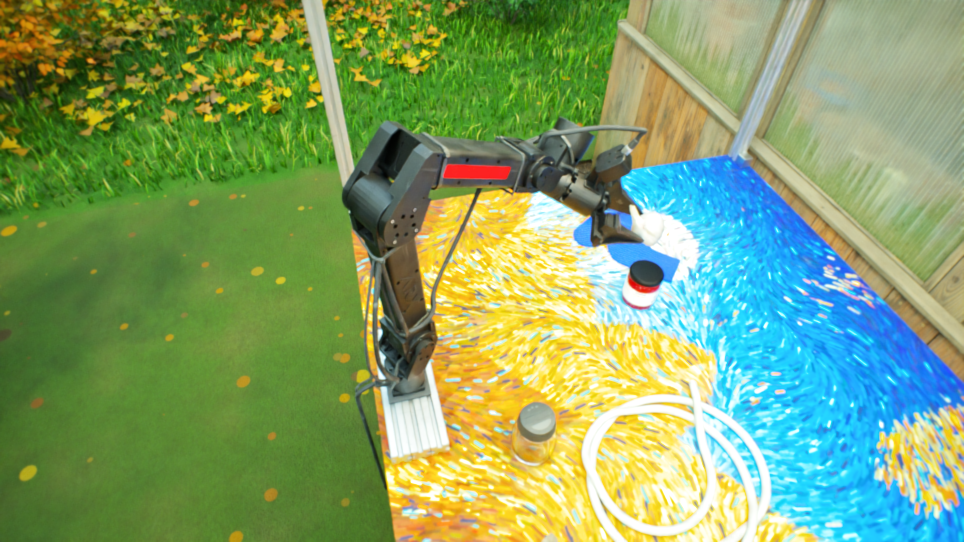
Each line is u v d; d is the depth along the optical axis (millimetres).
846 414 875
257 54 3555
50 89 3240
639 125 2176
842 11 1237
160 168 2741
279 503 1601
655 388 909
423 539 741
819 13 1295
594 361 946
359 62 3514
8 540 1514
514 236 1166
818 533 747
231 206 2549
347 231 2432
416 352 780
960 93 1024
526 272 1093
